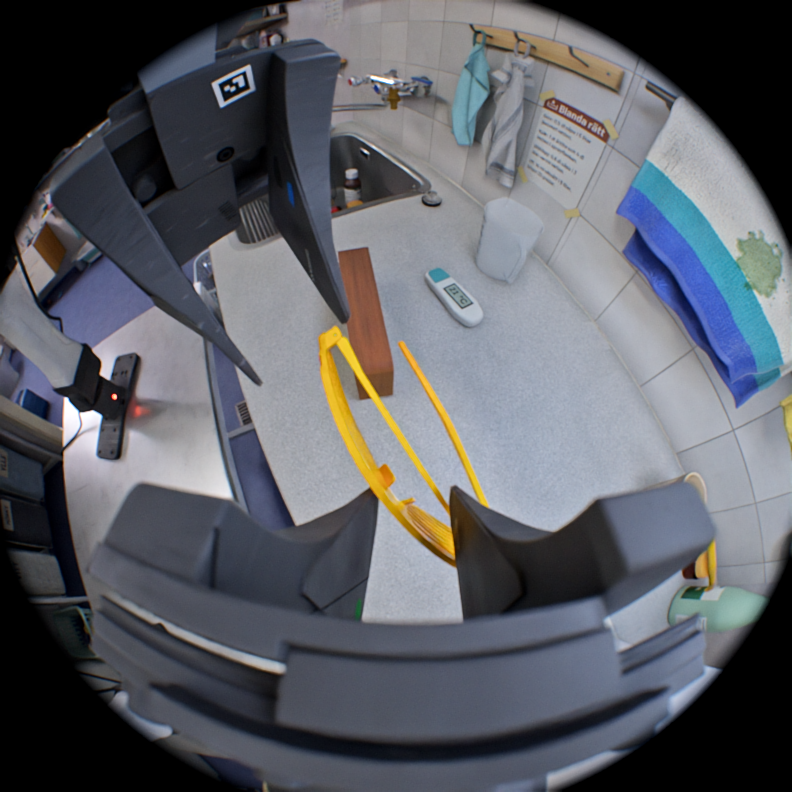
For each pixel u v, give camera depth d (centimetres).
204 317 9.3
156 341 44.1
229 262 52.1
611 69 14.0
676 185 17.3
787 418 13.0
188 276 166.7
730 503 28.2
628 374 45.9
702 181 13.6
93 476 34.4
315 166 8.7
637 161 23.7
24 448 77.7
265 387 42.7
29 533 57.5
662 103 12.7
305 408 41.8
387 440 40.6
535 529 6.9
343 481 38.5
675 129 12.1
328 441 40.3
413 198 60.2
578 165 33.3
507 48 23.3
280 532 6.6
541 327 48.2
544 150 36.9
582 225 40.6
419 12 25.7
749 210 9.8
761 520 20.3
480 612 7.3
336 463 39.3
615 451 40.8
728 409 27.0
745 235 12.2
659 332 36.4
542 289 51.5
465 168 57.1
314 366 44.1
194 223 10.2
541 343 47.0
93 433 37.2
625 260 36.5
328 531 7.3
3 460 53.1
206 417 39.6
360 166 84.8
